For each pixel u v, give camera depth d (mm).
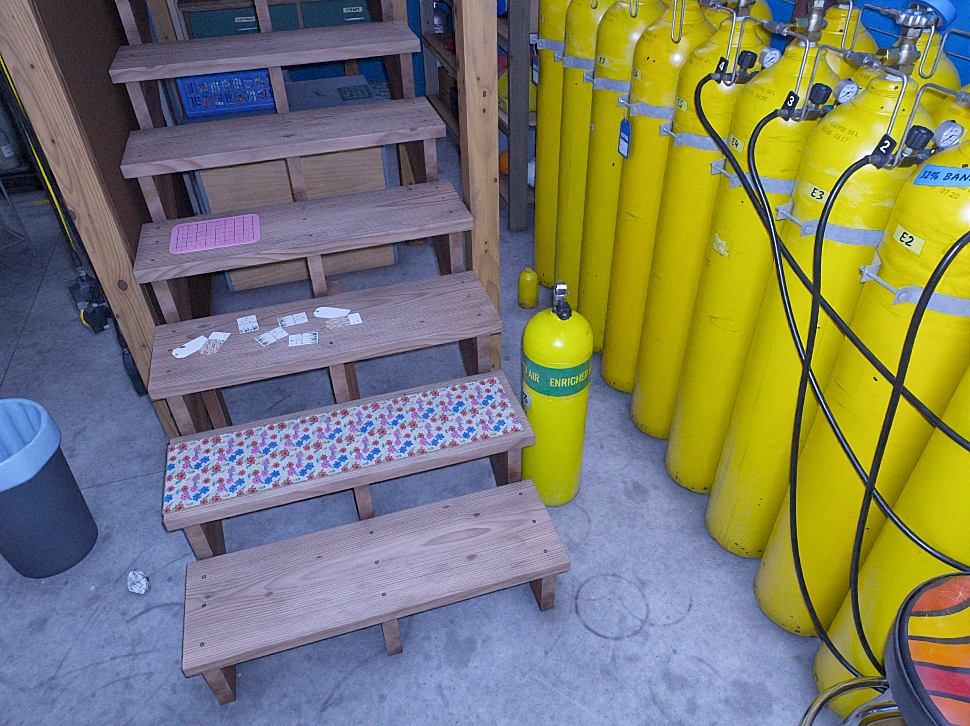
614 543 1989
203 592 1647
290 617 1590
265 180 2848
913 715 927
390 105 2215
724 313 1729
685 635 1763
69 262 3346
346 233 1918
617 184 2242
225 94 2922
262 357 1777
